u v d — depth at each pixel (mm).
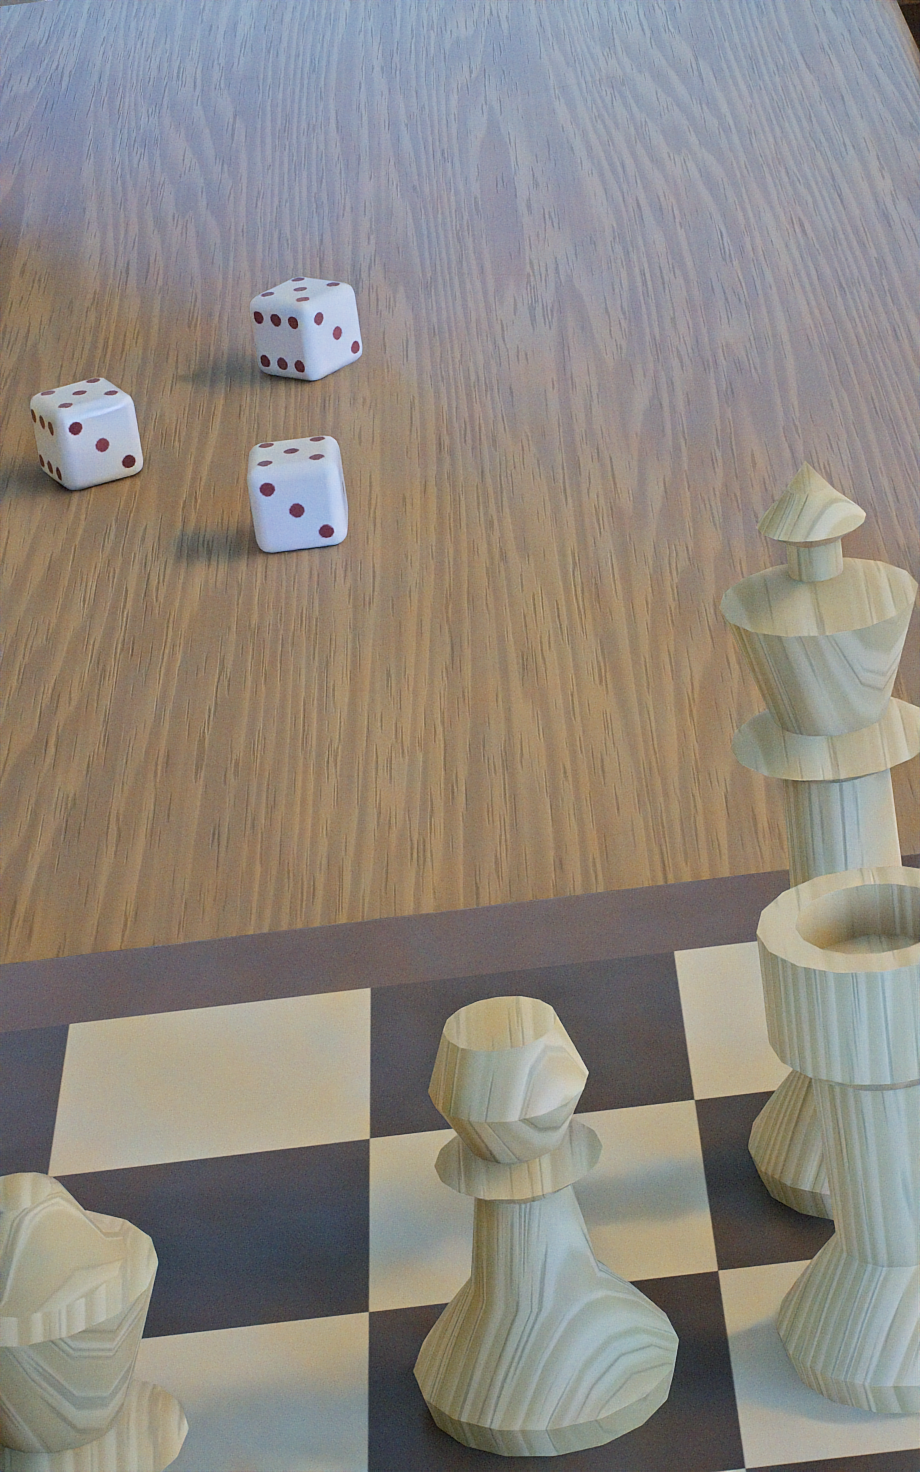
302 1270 490
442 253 880
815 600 461
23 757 670
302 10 1077
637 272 853
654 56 997
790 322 814
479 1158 446
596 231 880
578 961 552
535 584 709
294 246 897
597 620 692
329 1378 469
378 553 730
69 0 1117
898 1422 447
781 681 464
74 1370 357
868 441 751
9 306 883
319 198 926
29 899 622
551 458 762
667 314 827
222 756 660
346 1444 456
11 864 634
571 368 805
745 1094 515
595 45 1013
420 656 687
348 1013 547
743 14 1022
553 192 909
